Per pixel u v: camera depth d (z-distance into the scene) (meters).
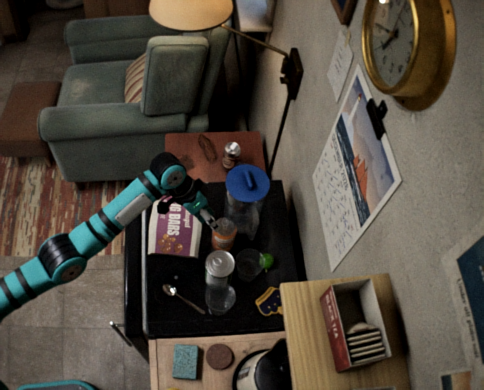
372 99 0.742
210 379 0.977
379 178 0.740
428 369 0.565
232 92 2.404
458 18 0.456
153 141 1.849
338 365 0.611
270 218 1.287
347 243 0.910
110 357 1.803
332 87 0.963
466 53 0.454
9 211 2.116
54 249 0.840
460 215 0.502
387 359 0.637
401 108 0.649
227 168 1.645
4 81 2.619
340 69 0.903
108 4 2.762
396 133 0.673
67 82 2.054
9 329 1.797
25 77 2.645
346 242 0.916
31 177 2.239
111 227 0.888
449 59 0.489
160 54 1.430
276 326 1.120
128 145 1.849
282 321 1.129
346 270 0.930
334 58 0.934
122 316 1.910
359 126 0.817
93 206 2.184
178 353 0.979
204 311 1.122
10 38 2.792
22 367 1.711
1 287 0.784
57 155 1.853
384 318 0.674
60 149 1.815
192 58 1.489
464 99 0.474
